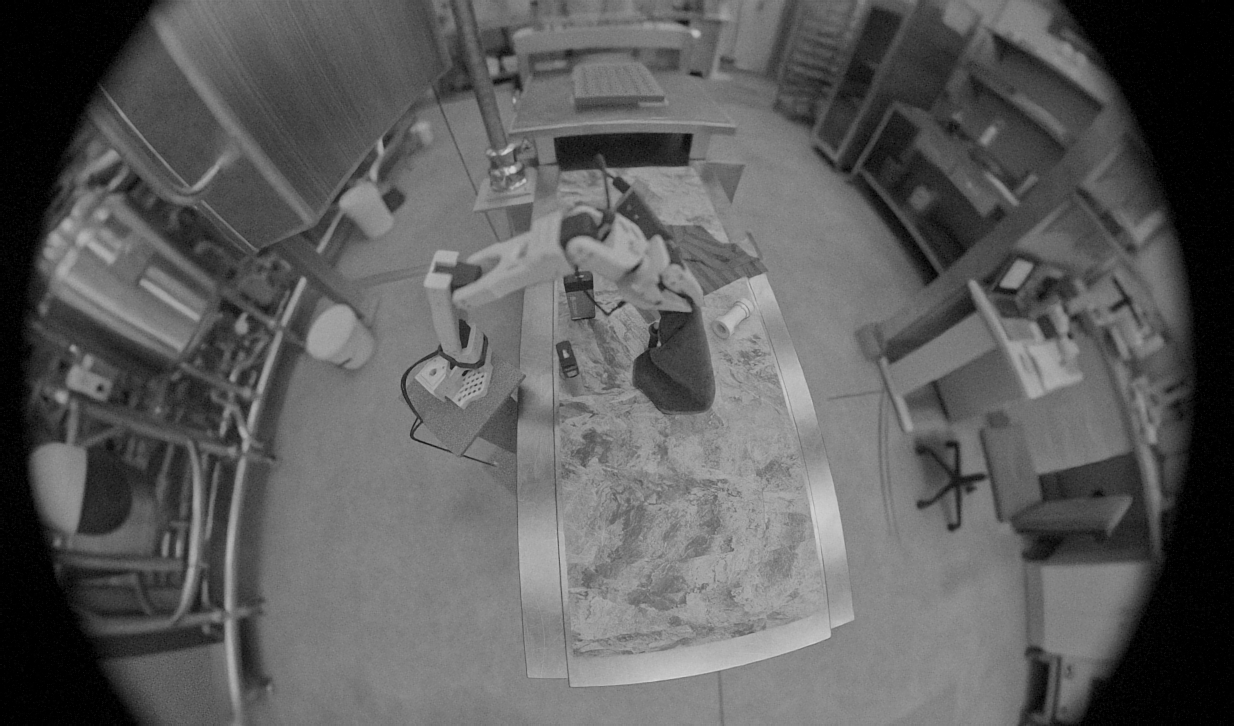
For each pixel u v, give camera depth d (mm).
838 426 1310
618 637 345
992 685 580
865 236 1910
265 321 1226
